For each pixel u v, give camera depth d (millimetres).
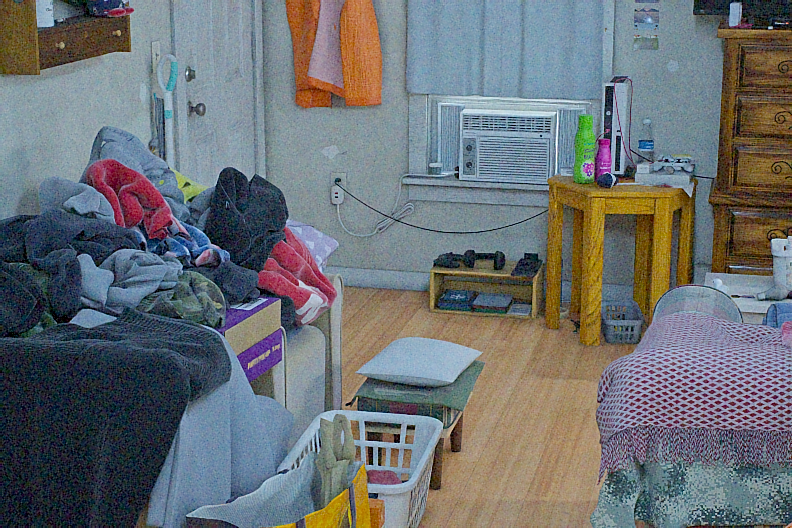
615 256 6313
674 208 5681
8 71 4192
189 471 3228
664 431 3203
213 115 5920
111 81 4957
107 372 3080
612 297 6349
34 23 4137
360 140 6464
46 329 3313
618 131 5785
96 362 3092
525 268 6107
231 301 3777
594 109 6161
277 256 4165
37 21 4254
